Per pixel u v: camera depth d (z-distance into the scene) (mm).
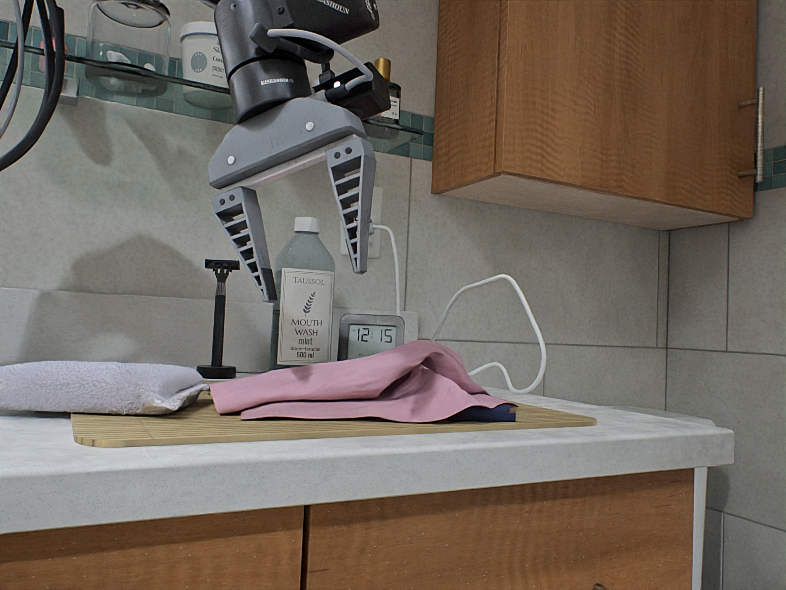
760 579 1122
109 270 829
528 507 466
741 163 1145
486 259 1112
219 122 900
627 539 513
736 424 1179
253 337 892
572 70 958
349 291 988
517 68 909
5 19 781
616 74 1002
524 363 1147
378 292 1012
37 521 297
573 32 961
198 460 333
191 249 878
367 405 472
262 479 348
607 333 1245
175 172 871
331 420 459
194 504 331
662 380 1315
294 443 386
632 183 1013
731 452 536
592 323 1227
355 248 410
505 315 1129
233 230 449
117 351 809
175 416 445
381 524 410
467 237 1095
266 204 930
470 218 1099
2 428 392
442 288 1068
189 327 851
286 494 354
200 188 886
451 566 434
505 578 455
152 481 321
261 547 373
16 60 585
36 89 795
